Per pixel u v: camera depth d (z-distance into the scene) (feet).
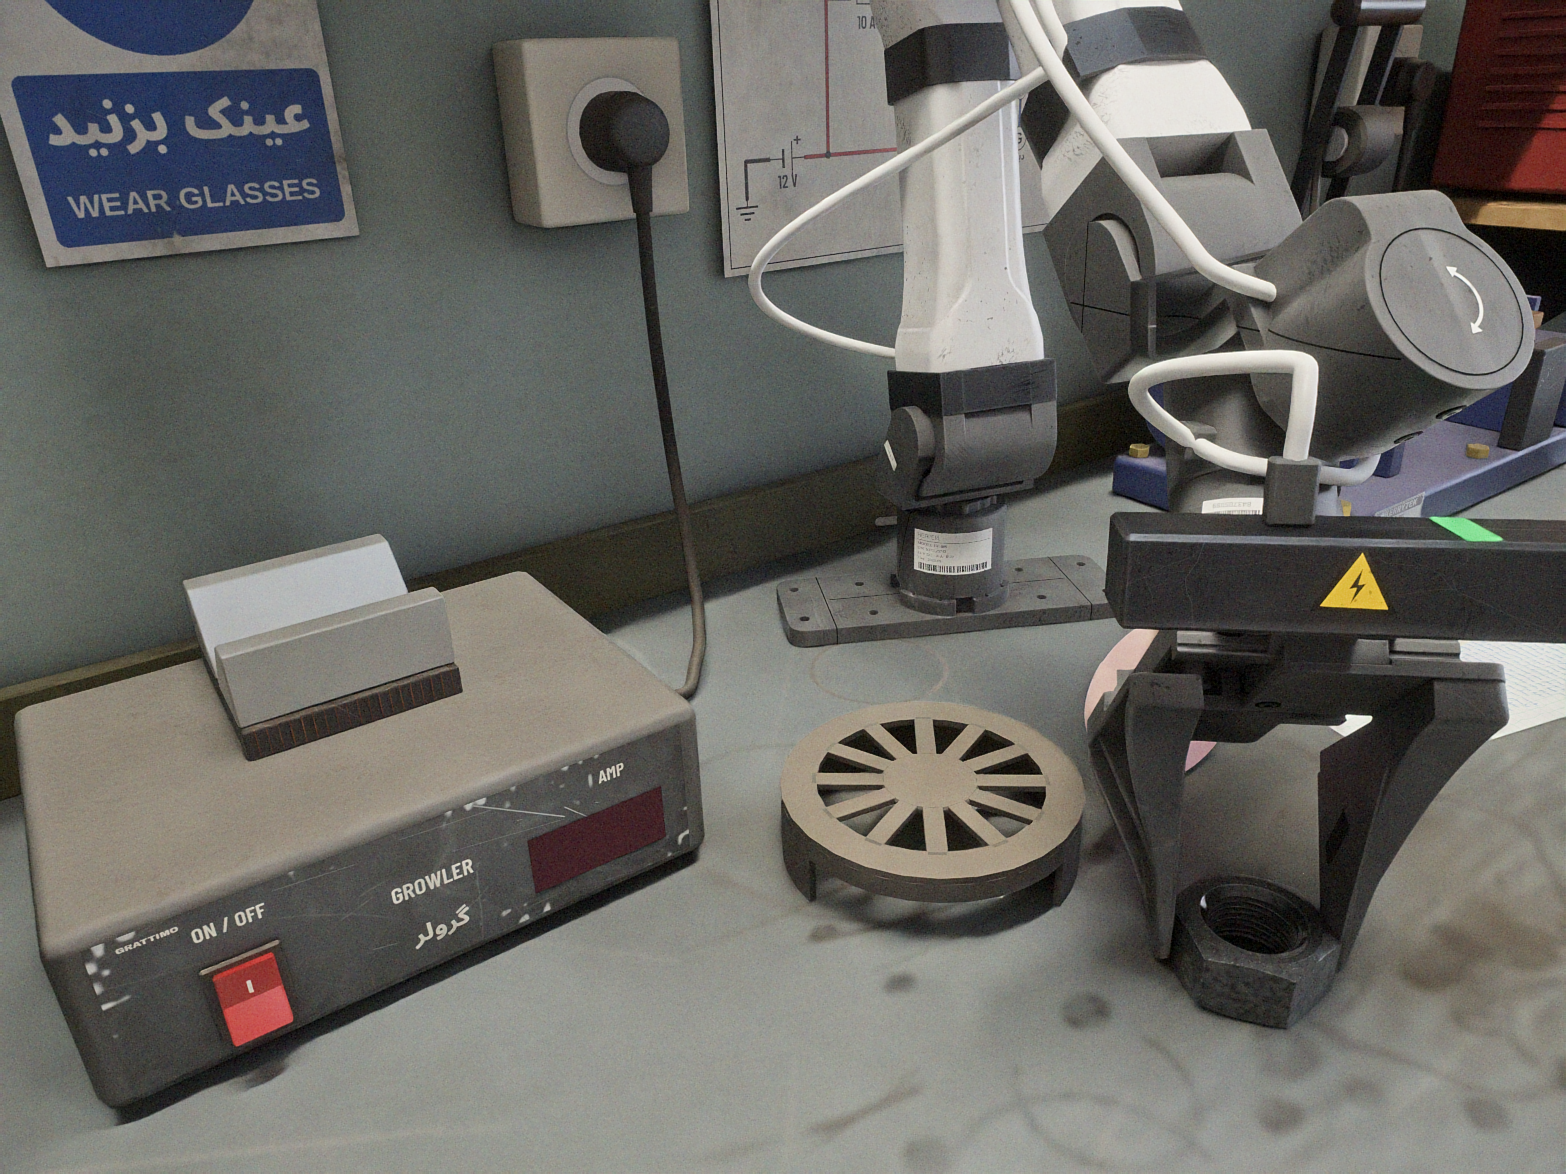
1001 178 1.771
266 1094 1.163
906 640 2.039
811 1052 1.188
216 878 1.109
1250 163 1.323
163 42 1.509
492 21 1.759
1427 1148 1.058
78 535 1.661
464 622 1.615
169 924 1.081
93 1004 1.065
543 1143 1.097
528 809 1.283
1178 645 1.102
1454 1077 1.130
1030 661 1.951
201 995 1.125
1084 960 1.296
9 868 1.522
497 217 1.865
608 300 2.031
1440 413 1.053
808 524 2.415
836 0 2.077
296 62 1.607
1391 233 1.044
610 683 1.436
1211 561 0.925
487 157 1.823
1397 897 1.374
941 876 1.279
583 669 1.473
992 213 1.778
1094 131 1.158
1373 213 1.046
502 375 1.961
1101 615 2.083
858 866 1.307
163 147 1.548
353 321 1.787
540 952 1.339
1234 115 1.342
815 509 2.412
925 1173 1.053
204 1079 1.183
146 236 1.571
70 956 1.038
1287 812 1.536
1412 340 1.007
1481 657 1.899
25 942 1.387
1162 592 0.938
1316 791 1.577
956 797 1.417
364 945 1.216
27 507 1.612
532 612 1.638
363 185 1.729
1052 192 1.419
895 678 1.913
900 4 1.722
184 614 1.785
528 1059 1.192
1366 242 1.044
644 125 1.698
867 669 1.945
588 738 1.320
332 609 1.484
